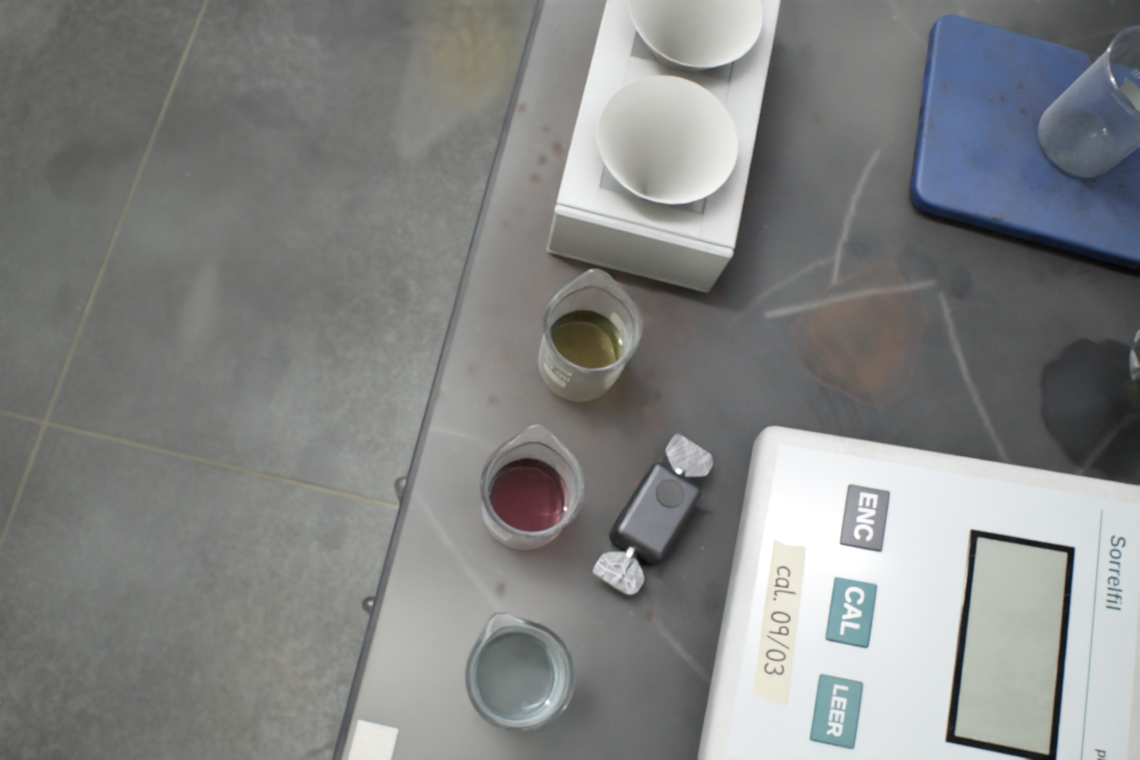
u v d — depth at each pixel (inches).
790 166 22.45
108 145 58.04
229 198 58.10
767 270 21.74
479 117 61.29
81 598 51.68
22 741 49.64
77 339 55.05
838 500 18.94
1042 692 17.40
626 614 19.54
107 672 50.94
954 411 21.43
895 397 21.35
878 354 21.55
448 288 58.29
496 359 20.52
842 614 18.22
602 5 22.93
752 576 18.75
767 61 20.77
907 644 17.99
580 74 22.41
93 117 58.37
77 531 52.49
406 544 19.38
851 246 22.13
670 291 21.34
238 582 52.83
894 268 22.12
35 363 54.41
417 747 18.47
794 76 23.07
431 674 18.82
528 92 22.14
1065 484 18.47
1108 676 17.36
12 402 53.74
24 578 51.58
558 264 21.20
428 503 19.62
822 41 23.40
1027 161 22.51
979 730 17.36
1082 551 18.05
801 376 21.21
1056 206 22.30
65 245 56.25
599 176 19.64
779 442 19.45
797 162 22.50
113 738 50.19
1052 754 17.09
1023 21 24.27
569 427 20.34
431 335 57.46
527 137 21.86
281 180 58.75
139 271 56.38
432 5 62.87
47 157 57.42
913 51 23.65
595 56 20.31
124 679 50.95
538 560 19.60
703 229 19.61
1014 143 22.59
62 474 53.12
